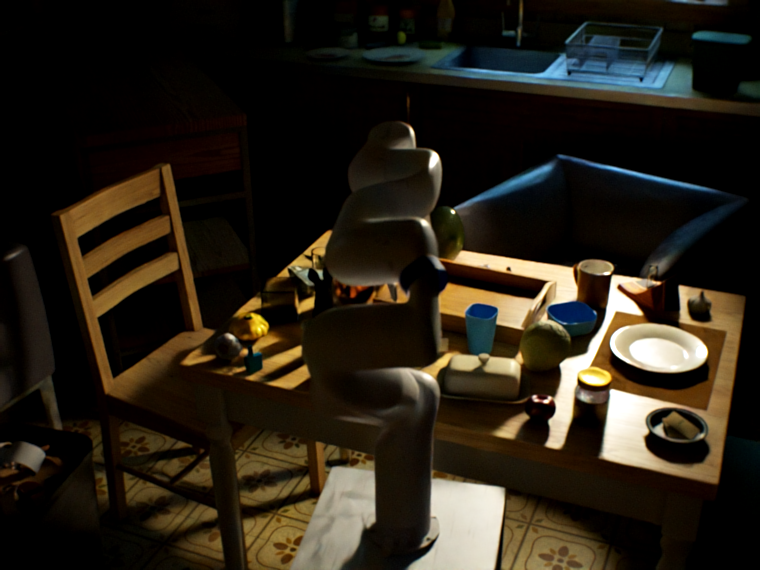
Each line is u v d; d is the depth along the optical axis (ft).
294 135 12.752
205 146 9.404
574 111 11.081
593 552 8.339
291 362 6.608
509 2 11.705
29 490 6.761
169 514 8.929
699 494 5.400
